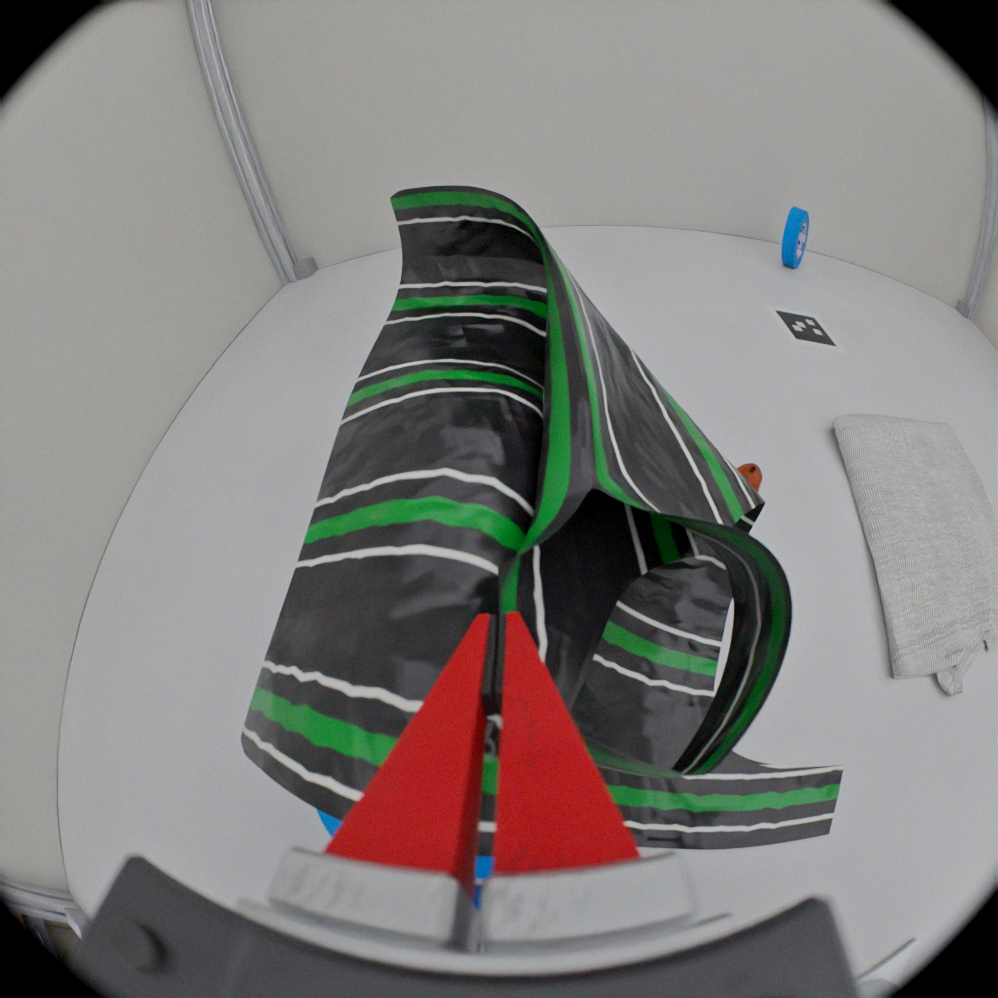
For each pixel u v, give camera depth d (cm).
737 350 36.3
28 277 15.4
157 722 21.8
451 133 49.8
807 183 42.4
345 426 21.3
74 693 23.2
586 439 14.6
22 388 19.7
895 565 18.9
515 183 58.1
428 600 12.5
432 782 5.1
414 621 12.1
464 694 7.3
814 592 21.1
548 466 15.3
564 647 13.3
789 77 23.5
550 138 49.6
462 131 49.4
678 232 59.2
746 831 13.5
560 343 15.4
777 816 13.4
